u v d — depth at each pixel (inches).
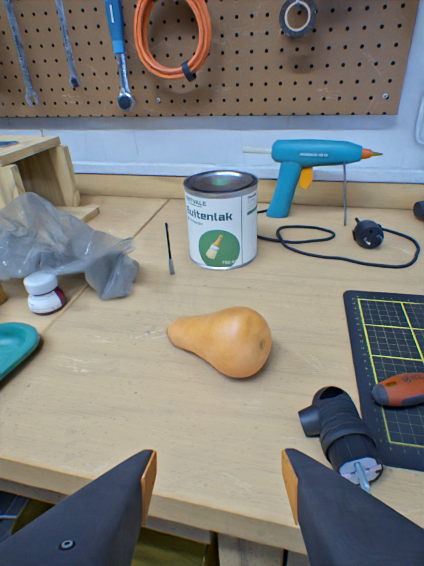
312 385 14.28
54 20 27.31
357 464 10.25
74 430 13.05
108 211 30.59
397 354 15.28
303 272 21.24
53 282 18.53
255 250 22.70
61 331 17.71
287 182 26.32
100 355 16.20
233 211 20.13
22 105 31.26
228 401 13.81
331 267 21.57
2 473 13.00
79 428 13.11
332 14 23.28
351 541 3.40
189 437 12.61
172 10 25.22
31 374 15.42
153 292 20.18
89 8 26.37
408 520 3.74
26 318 18.70
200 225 20.87
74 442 12.65
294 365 15.20
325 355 15.60
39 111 31.17
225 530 11.27
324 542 3.62
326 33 23.84
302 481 4.68
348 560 3.20
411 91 25.11
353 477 10.60
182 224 27.70
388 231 24.97
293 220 27.43
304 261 22.29
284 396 13.89
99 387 14.66
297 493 4.79
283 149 25.22
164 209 30.42
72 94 29.77
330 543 3.51
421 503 10.52
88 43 27.56
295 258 22.64
